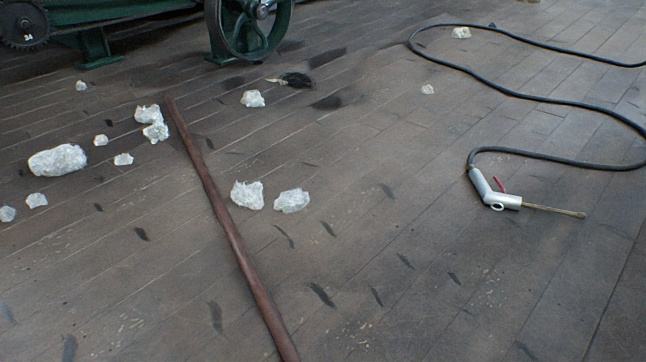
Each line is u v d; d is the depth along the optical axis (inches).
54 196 45.17
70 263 37.52
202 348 30.72
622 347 30.32
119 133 55.64
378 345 30.71
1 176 48.27
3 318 33.01
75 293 34.86
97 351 30.66
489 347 30.47
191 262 37.38
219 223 41.41
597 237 39.13
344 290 34.71
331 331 31.70
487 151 50.92
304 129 55.81
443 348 30.46
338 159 50.06
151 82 68.67
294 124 56.87
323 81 67.91
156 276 36.18
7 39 58.11
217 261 37.44
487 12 97.23
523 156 50.00
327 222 41.28
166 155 51.26
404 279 35.55
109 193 45.46
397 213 42.19
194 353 30.42
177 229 40.80
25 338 31.60
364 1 106.52
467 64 72.67
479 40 82.28
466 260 37.11
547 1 103.98
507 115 57.99
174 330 31.95
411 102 61.53
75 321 32.72
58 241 39.73
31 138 54.87
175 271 36.58
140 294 34.67
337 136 54.21
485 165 48.62
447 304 33.46
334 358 29.98
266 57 76.71
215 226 41.07
